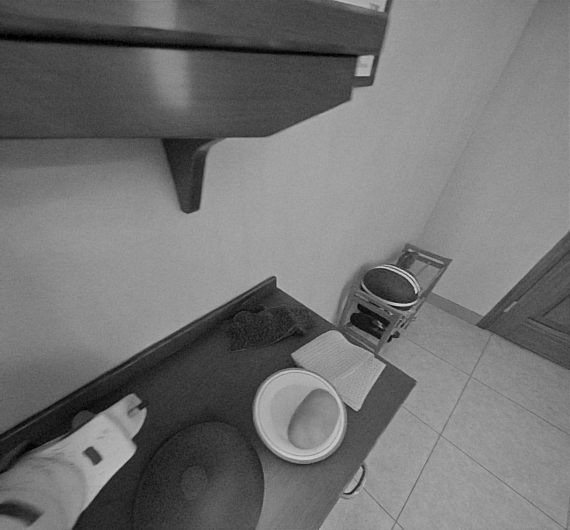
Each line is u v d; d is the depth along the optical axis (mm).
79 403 451
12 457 224
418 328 1728
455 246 1595
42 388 406
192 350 562
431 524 981
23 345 352
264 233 581
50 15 80
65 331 382
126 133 118
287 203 581
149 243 400
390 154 801
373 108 613
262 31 125
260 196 511
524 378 1446
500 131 1208
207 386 498
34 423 409
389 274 1055
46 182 278
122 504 363
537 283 1387
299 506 361
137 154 324
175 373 520
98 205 324
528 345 1568
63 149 274
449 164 1312
